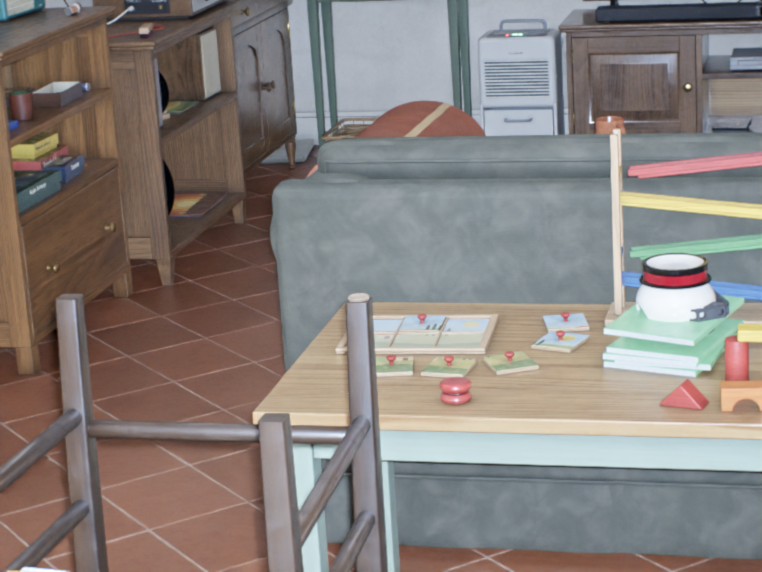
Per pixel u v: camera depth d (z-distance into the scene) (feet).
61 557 13.591
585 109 24.413
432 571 12.985
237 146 22.575
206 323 18.901
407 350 11.433
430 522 13.188
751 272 12.202
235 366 17.546
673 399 10.279
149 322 19.056
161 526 14.034
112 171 19.489
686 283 10.962
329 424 10.534
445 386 10.512
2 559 13.611
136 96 19.796
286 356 13.131
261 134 23.951
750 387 10.135
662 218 12.234
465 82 25.967
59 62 19.501
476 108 26.341
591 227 12.358
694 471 12.669
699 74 23.958
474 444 10.525
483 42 24.821
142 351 18.146
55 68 19.530
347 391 10.862
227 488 14.677
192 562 13.380
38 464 15.405
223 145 22.615
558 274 12.498
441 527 13.178
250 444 15.559
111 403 16.745
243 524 13.964
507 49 24.774
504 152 12.655
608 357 10.951
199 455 15.386
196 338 18.441
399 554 13.290
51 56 19.503
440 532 13.189
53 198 18.051
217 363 17.658
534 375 10.937
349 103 26.735
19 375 17.658
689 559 12.925
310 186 12.766
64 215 18.311
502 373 10.984
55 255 18.107
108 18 21.123
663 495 12.756
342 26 26.444
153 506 14.401
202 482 14.811
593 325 11.781
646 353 10.857
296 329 13.032
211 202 22.223
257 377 17.198
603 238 12.360
